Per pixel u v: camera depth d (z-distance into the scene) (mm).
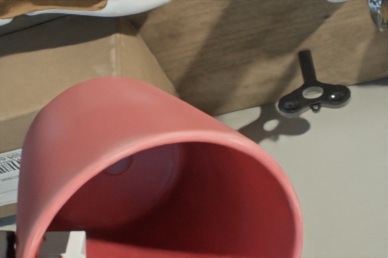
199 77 645
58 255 275
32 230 258
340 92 598
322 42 621
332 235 615
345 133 657
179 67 631
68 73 537
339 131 659
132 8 500
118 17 550
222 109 688
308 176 646
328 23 601
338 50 631
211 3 570
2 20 478
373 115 658
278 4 578
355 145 649
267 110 687
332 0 525
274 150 666
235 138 269
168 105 295
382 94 666
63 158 274
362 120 658
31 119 540
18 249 270
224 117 695
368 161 638
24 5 480
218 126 275
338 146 652
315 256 610
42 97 534
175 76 641
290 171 652
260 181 302
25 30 571
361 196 625
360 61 646
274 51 625
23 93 542
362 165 638
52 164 277
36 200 269
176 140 260
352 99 671
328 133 661
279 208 299
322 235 617
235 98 675
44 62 549
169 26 588
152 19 579
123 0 493
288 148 663
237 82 656
